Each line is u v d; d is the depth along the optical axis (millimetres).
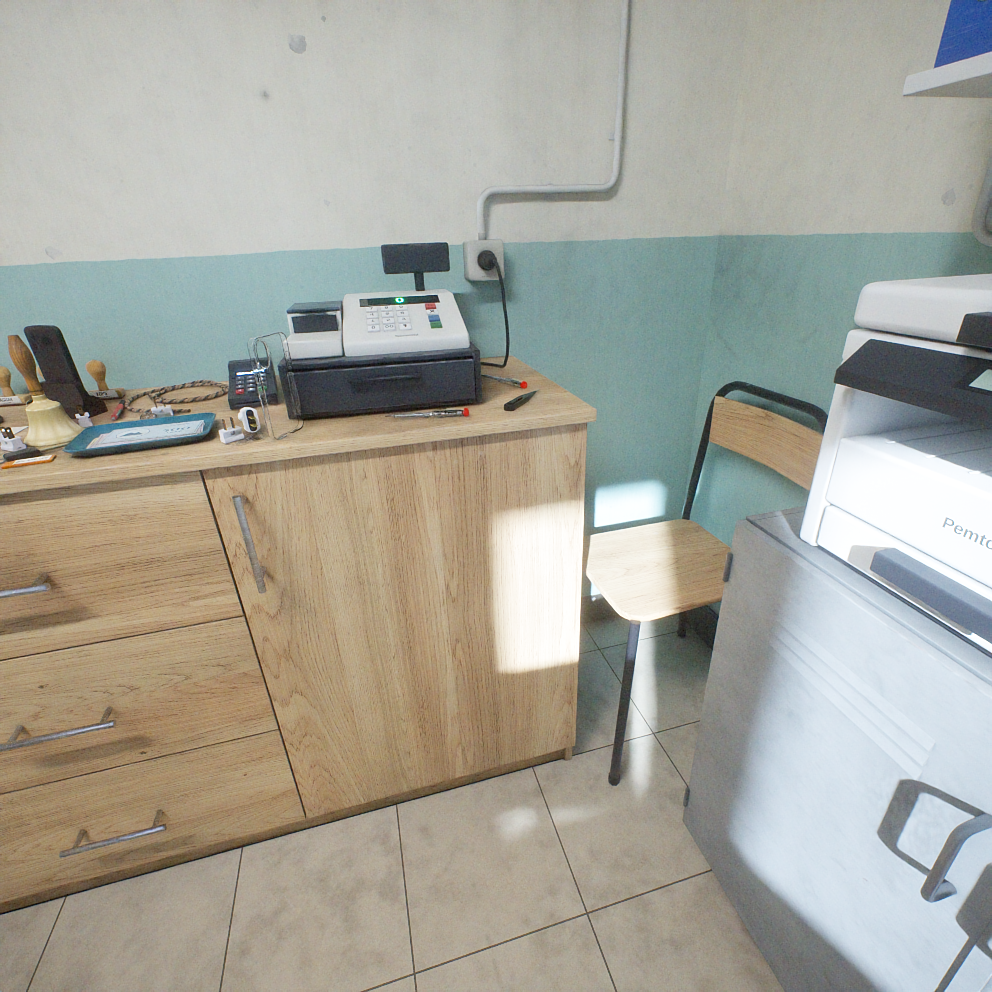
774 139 1151
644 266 1341
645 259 1334
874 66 926
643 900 1047
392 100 1064
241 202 1067
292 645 954
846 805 675
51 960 993
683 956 965
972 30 536
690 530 1418
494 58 1080
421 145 1108
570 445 937
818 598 669
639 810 1209
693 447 1600
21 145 949
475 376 935
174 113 985
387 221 1149
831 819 704
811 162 1072
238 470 803
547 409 917
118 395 1070
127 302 1085
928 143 862
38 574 788
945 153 840
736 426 1310
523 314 1309
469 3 1034
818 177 1062
